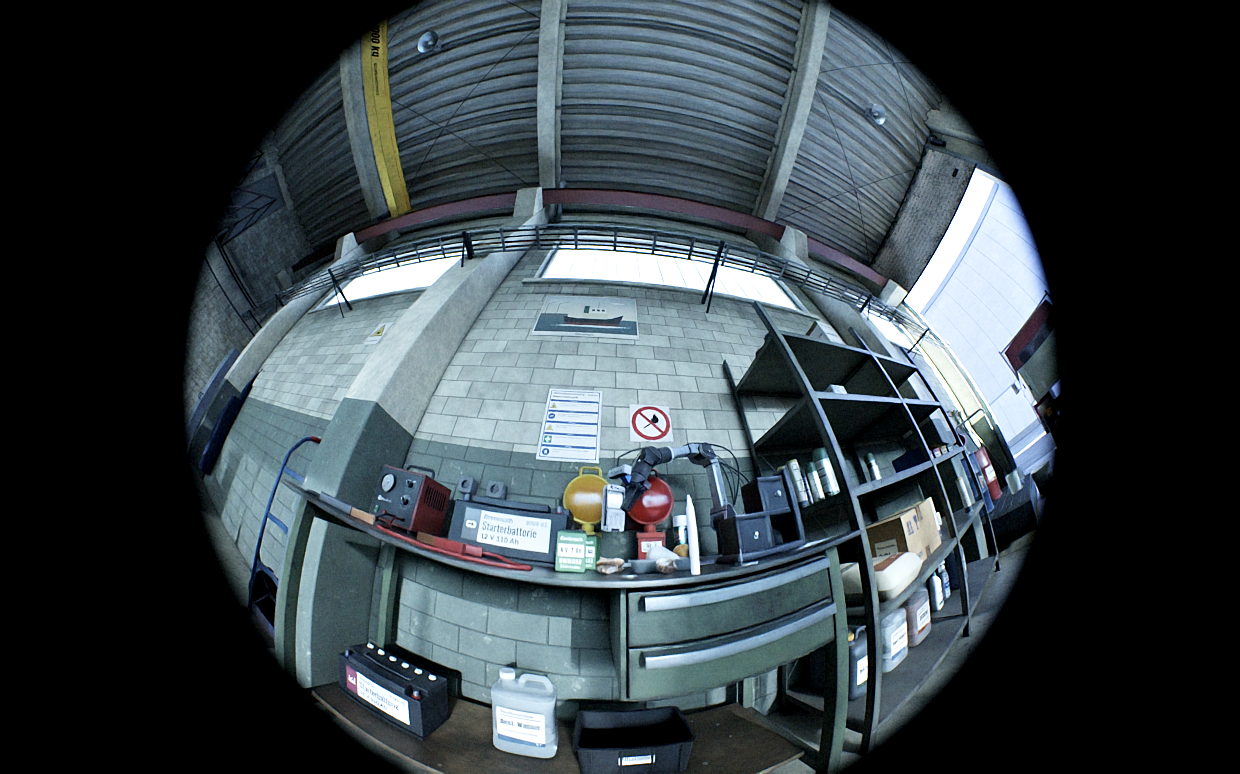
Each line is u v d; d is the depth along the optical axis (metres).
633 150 2.950
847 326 2.011
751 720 0.281
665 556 0.493
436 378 1.249
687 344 1.670
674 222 3.957
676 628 0.305
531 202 2.480
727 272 2.868
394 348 0.973
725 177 3.247
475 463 1.024
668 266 2.727
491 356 1.452
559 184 3.187
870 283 3.921
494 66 1.435
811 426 1.029
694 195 3.602
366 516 0.359
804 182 2.929
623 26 1.139
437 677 0.308
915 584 0.298
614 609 0.454
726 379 1.497
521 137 2.618
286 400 0.961
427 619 0.549
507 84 1.814
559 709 0.419
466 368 1.374
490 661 0.508
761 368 1.247
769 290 2.736
